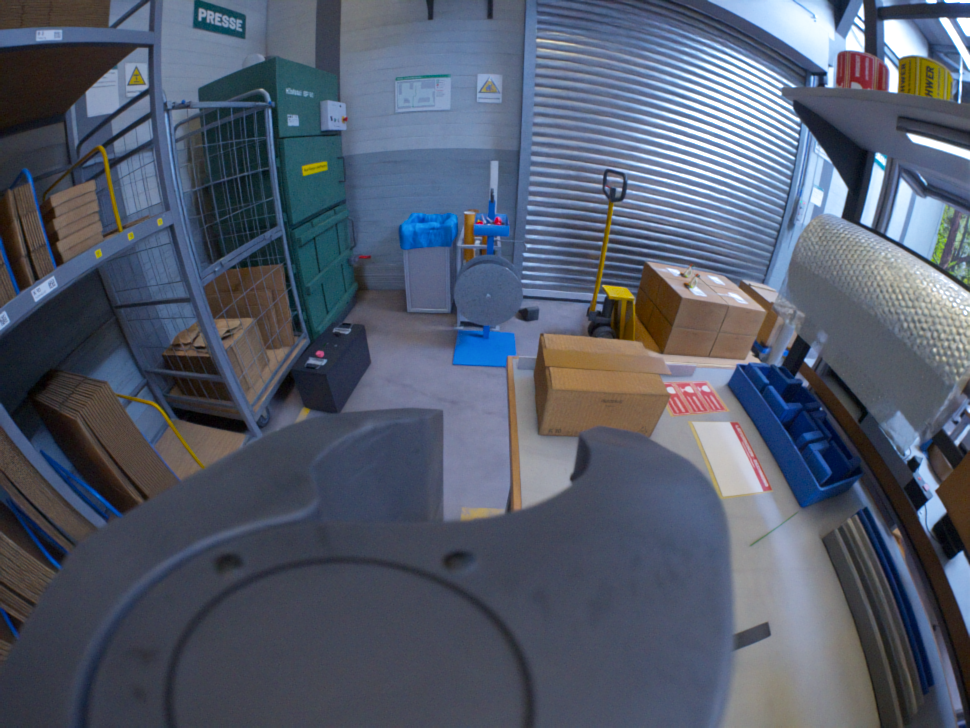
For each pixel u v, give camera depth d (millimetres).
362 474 67
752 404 546
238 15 1100
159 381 1388
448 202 2487
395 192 2441
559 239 2527
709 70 1472
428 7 1432
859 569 207
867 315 255
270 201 1496
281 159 1361
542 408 515
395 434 78
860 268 262
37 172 376
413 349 2217
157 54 406
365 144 2191
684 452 495
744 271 2475
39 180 402
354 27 1563
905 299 181
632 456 58
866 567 204
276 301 1740
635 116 1852
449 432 1648
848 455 369
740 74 1407
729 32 1199
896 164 225
